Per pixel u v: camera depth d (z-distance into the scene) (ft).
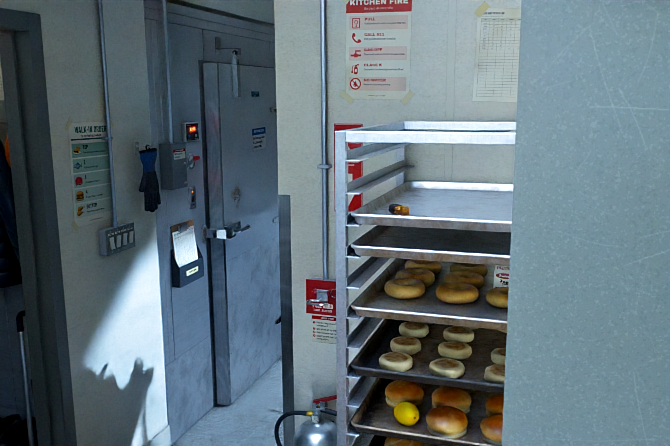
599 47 1.394
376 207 5.755
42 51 8.197
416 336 6.132
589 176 1.446
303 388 8.045
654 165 1.401
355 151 5.242
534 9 1.421
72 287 9.002
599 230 1.459
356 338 5.494
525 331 1.551
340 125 7.300
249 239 13.555
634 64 1.379
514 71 6.645
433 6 6.776
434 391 5.884
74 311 9.066
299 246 7.722
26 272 8.657
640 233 1.433
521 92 1.459
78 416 9.259
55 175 8.584
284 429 8.227
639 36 1.367
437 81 6.899
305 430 7.536
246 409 13.016
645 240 1.433
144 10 10.242
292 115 7.460
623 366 1.495
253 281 13.832
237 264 13.073
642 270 1.446
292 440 8.219
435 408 5.482
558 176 1.466
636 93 1.387
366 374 5.332
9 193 10.788
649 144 1.397
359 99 7.189
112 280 9.827
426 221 4.943
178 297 11.627
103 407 9.780
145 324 10.702
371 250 5.111
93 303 9.440
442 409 5.447
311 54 7.265
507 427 1.607
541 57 1.433
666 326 1.451
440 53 6.839
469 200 6.219
